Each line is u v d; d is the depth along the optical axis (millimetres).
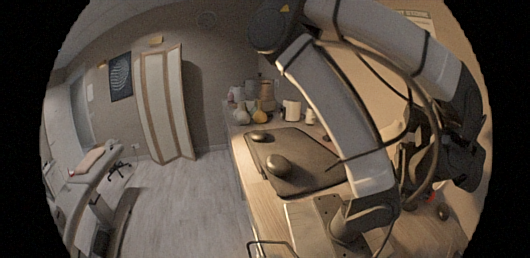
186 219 1068
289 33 116
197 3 1139
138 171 1576
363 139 125
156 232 846
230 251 853
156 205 1129
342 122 135
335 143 149
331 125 144
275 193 328
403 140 274
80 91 1212
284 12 103
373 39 83
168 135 1779
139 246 639
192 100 1815
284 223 250
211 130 2114
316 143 549
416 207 190
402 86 324
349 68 556
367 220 128
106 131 1340
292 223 238
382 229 196
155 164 1797
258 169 407
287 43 129
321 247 185
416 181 123
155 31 1116
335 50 602
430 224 136
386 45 76
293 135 612
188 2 1075
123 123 1473
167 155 1828
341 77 105
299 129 689
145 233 788
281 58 141
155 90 1413
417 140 142
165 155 1797
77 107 1302
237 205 1303
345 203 193
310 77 137
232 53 1709
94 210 474
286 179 359
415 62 61
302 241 201
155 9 904
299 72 141
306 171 388
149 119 1450
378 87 435
